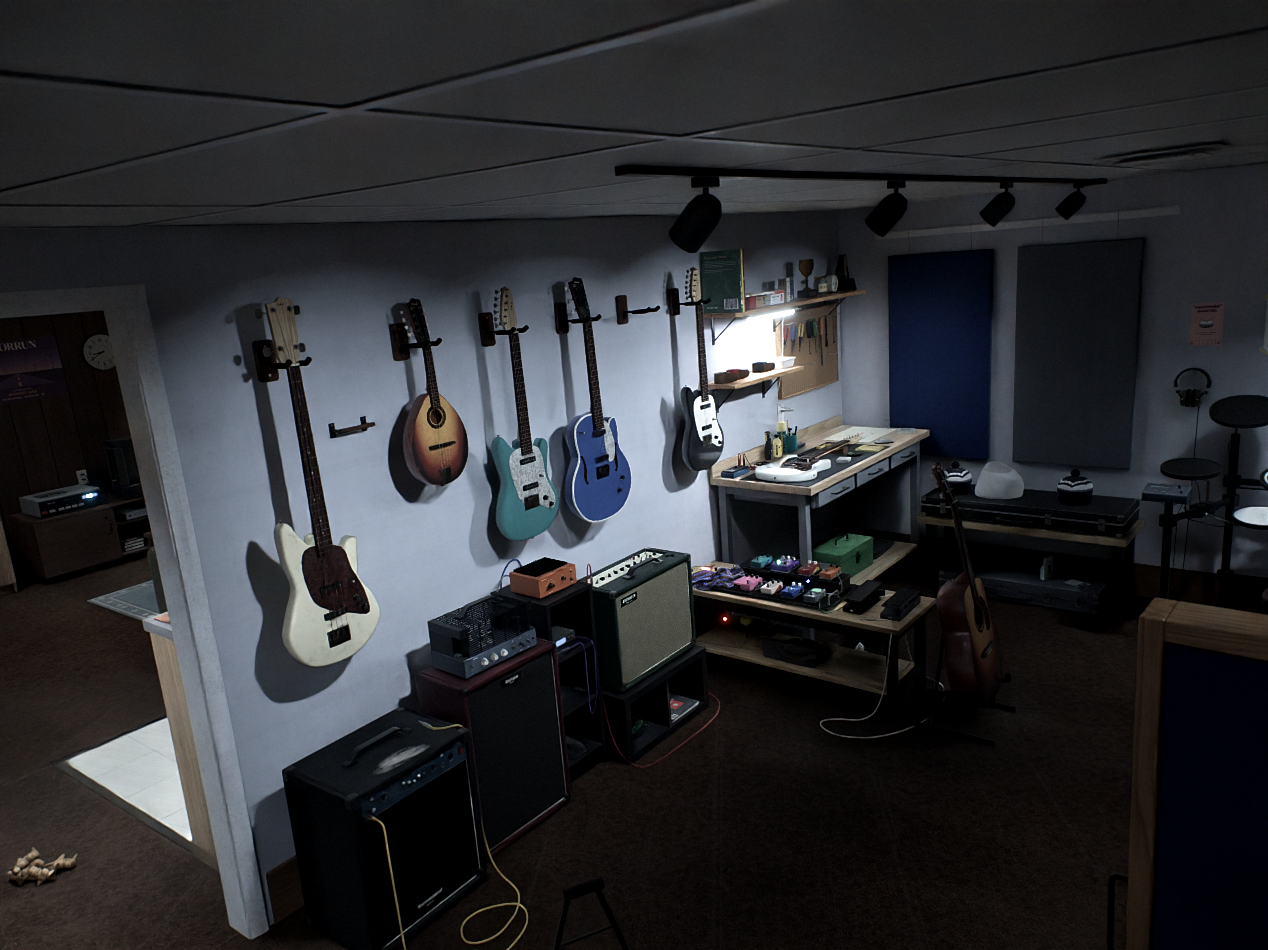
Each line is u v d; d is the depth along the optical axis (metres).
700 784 3.749
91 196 1.762
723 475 4.921
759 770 3.816
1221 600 4.877
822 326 5.774
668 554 4.214
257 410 2.939
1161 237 4.826
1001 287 5.354
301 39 0.709
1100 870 3.104
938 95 1.259
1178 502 4.388
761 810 3.549
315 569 2.966
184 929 3.169
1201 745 1.342
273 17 0.646
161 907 3.290
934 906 2.989
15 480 7.234
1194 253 4.756
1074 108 1.553
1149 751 1.385
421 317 3.242
